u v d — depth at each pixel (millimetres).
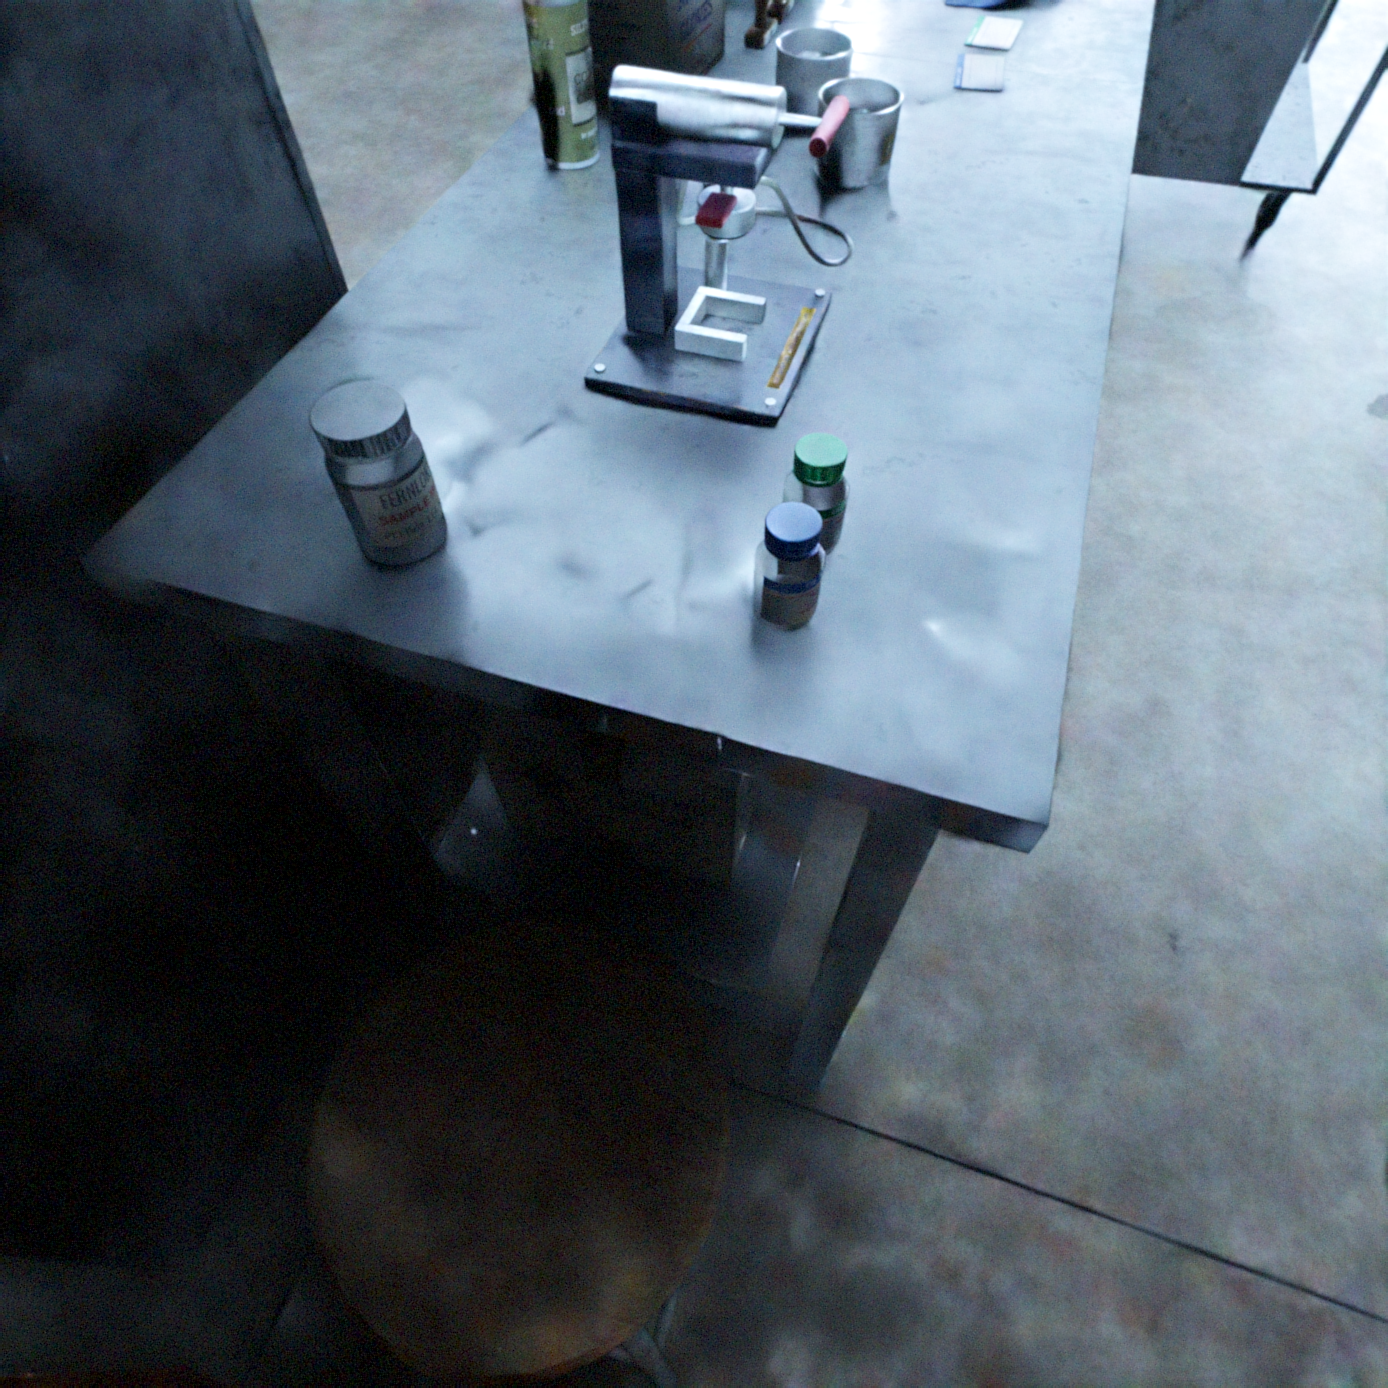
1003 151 1056
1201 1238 1220
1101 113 1107
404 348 843
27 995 813
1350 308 2467
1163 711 1712
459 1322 633
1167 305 2490
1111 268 911
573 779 1143
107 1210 993
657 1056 733
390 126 3158
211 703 935
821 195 1003
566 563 682
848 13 1298
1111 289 889
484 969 776
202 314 801
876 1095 1322
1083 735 1682
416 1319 635
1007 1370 1139
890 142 983
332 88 3332
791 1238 1220
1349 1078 1335
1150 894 1500
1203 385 2285
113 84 677
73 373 701
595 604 658
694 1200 674
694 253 936
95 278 699
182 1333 1170
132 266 726
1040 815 555
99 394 726
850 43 1060
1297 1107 1312
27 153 631
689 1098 715
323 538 699
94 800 825
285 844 1124
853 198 998
